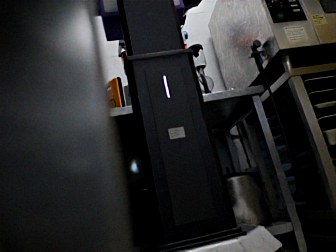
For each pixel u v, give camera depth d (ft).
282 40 4.200
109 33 3.817
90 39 0.341
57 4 0.352
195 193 2.481
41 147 0.295
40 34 0.336
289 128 5.028
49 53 0.329
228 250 2.208
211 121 5.627
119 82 5.216
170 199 2.449
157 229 2.411
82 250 0.268
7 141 0.294
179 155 2.575
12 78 0.316
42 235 0.269
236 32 5.498
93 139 0.302
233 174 4.454
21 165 0.287
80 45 0.336
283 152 5.191
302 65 4.901
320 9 4.475
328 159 3.810
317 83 4.203
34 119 0.303
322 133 3.945
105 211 0.280
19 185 0.281
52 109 0.309
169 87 2.783
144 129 2.634
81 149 0.298
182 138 2.628
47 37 0.336
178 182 2.497
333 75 4.494
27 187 0.281
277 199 6.045
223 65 6.461
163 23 3.079
